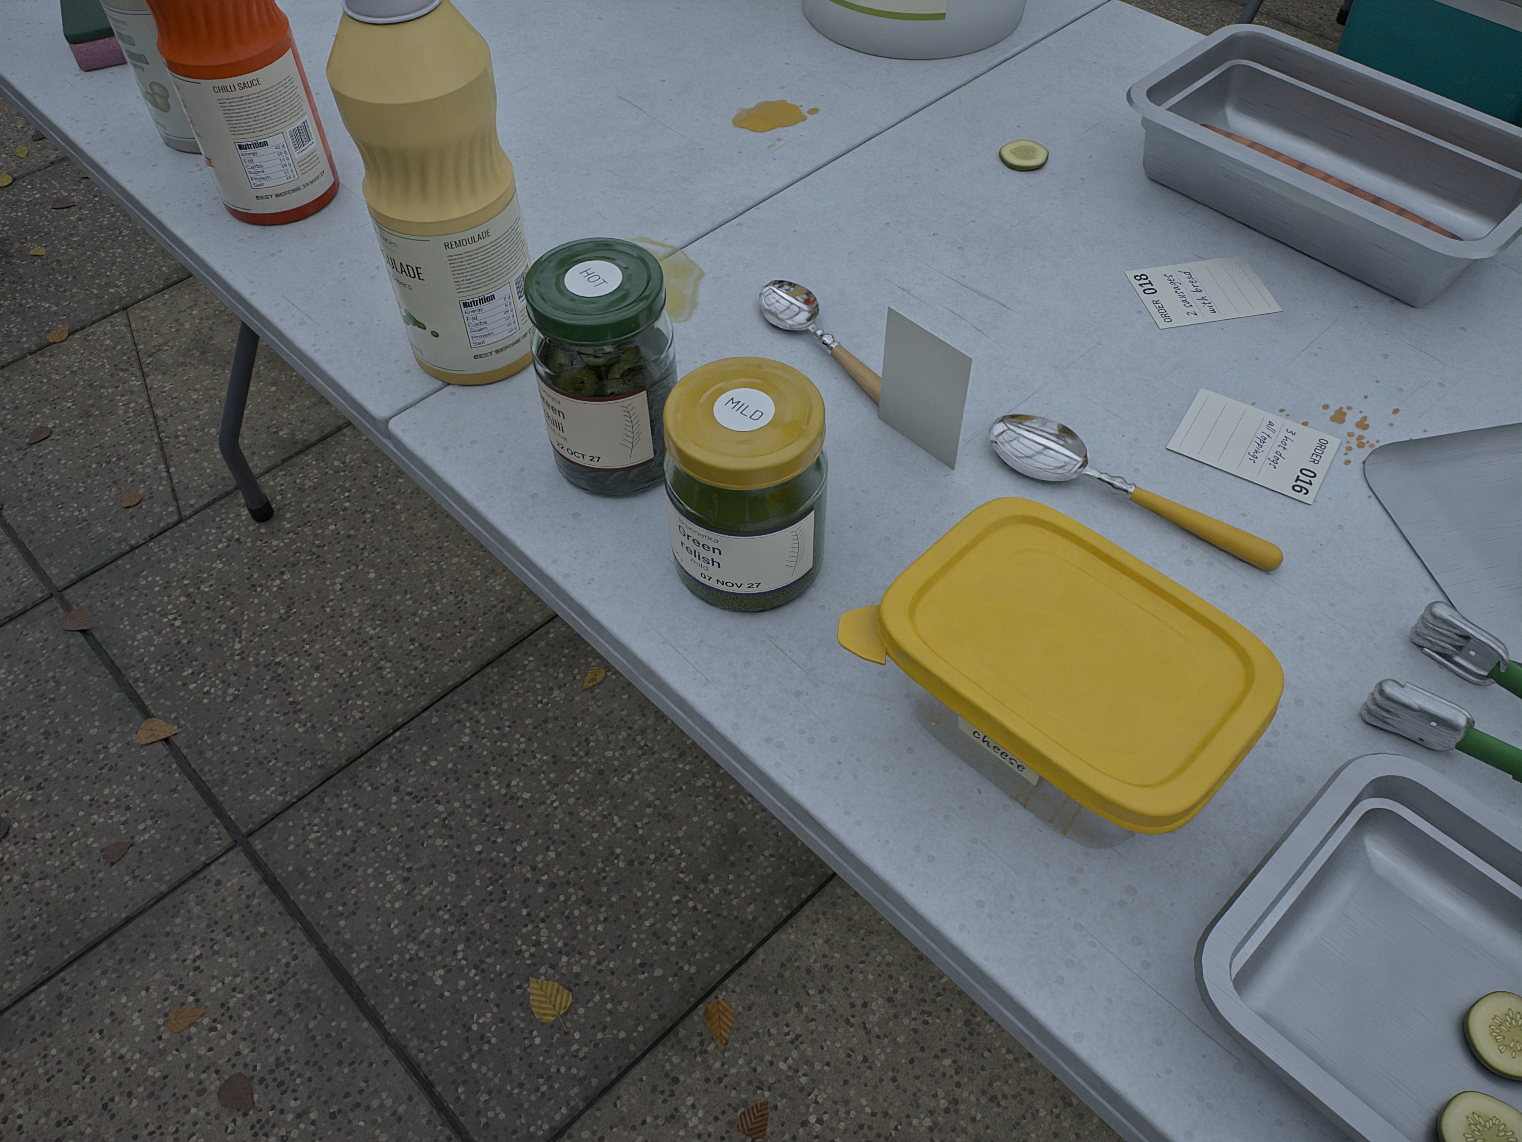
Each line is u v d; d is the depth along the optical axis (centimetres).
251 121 78.6
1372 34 212.7
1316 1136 46.7
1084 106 93.1
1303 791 56.0
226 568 160.9
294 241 83.7
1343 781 51.8
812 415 56.1
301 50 100.3
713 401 56.9
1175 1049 48.8
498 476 69.3
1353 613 62.4
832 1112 117.0
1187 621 53.5
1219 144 78.1
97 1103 118.3
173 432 177.5
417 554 162.0
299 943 128.3
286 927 129.5
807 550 60.4
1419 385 73.0
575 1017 123.1
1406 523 65.8
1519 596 62.2
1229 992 46.2
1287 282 79.3
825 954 126.8
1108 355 75.1
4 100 236.8
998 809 55.7
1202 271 80.0
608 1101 117.9
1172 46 98.6
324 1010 123.8
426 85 59.1
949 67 97.0
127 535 164.9
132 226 209.7
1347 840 53.1
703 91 95.2
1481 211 81.7
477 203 65.0
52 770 142.0
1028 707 50.8
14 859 134.9
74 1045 121.9
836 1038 121.4
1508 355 74.6
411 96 59.1
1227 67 88.3
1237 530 64.1
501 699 147.3
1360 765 52.3
